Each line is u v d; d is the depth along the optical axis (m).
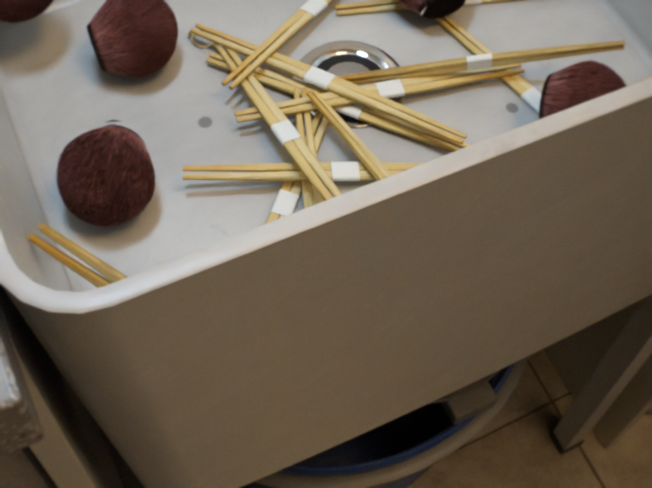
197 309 0.346
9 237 0.347
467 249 0.424
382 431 1.230
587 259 0.533
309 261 0.356
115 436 0.466
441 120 0.751
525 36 0.804
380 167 0.702
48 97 0.746
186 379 0.402
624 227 0.514
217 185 0.710
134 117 0.739
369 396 0.564
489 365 0.643
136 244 0.681
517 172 0.375
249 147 0.729
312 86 0.751
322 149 0.731
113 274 0.478
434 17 0.786
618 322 1.091
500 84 0.774
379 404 0.592
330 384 0.505
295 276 0.361
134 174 0.646
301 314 0.398
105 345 0.340
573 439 1.182
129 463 0.536
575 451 1.229
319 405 0.531
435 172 0.345
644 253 0.587
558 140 0.367
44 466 0.449
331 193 0.666
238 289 0.348
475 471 1.211
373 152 0.732
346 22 0.801
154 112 0.742
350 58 0.779
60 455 0.446
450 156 0.349
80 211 0.646
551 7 0.825
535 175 0.386
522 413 1.255
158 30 0.719
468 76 0.761
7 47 0.772
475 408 0.951
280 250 0.336
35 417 0.315
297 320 0.402
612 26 0.818
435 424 1.238
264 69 0.758
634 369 1.001
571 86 0.684
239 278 0.340
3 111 0.676
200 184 0.710
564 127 0.360
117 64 0.720
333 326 0.429
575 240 0.490
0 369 0.298
